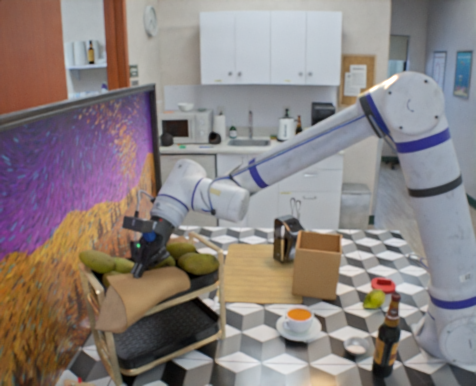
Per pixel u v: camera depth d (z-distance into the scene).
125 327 0.873
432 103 0.776
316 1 3.360
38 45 1.480
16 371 0.861
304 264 1.442
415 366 1.106
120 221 1.568
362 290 1.522
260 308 1.424
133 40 2.895
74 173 1.178
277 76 3.312
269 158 1.066
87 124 1.254
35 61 1.457
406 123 0.807
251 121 3.633
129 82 2.814
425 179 0.844
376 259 1.762
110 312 0.929
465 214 0.856
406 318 1.336
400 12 5.727
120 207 1.567
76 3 3.489
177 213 1.075
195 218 3.501
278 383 1.070
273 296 1.490
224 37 3.234
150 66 3.352
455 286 0.890
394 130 0.862
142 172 1.833
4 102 1.210
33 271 0.957
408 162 0.861
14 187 0.877
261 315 1.383
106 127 1.408
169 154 3.355
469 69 4.471
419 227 0.920
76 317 1.186
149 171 1.939
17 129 0.880
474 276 0.880
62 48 1.765
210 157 3.309
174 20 3.498
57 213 1.080
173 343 1.085
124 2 2.611
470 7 4.333
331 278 1.436
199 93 3.701
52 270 1.051
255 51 3.256
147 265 1.021
